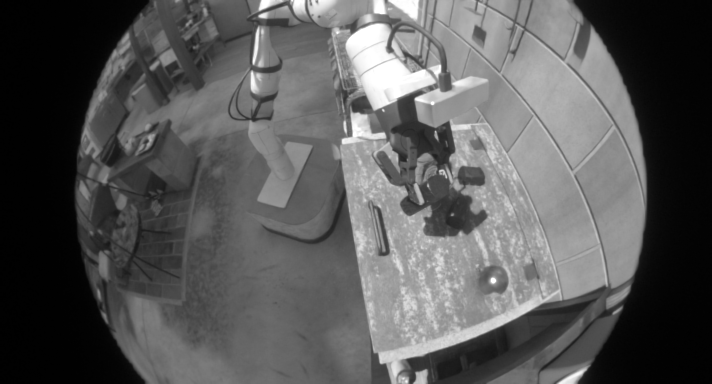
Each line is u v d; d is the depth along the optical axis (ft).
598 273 0.874
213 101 6.027
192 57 6.226
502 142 2.093
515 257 1.482
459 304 1.361
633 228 0.504
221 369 2.495
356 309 3.108
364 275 1.509
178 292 3.115
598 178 0.913
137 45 3.464
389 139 0.969
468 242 1.579
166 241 3.648
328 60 6.586
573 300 1.053
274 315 3.063
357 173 1.924
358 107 2.345
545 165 1.508
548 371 0.502
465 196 1.772
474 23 1.850
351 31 0.815
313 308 3.128
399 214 1.723
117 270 2.735
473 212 1.697
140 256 3.433
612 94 0.552
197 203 4.124
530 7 0.962
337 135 4.802
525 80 1.476
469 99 0.597
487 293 1.239
